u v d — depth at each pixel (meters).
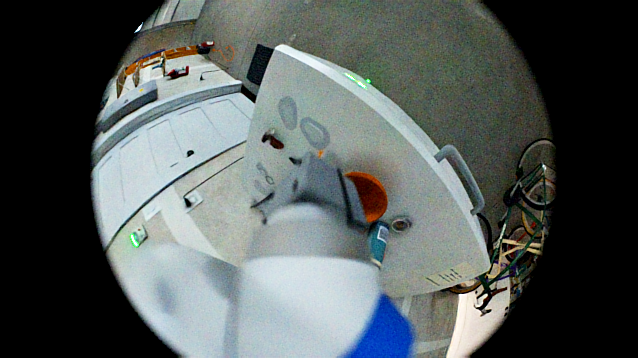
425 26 0.446
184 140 0.733
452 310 0.743
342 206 0.090
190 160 0.605
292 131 0.331
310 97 0.269
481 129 0.590
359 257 0.055
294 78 0.261
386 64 0.755
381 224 0.327
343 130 0.275
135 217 0.233
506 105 0.344
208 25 1.027
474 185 0.196
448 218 0.244
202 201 0.558
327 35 0.791
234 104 1.257
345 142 0.285
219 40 1.151
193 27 1.102
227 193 0.666
